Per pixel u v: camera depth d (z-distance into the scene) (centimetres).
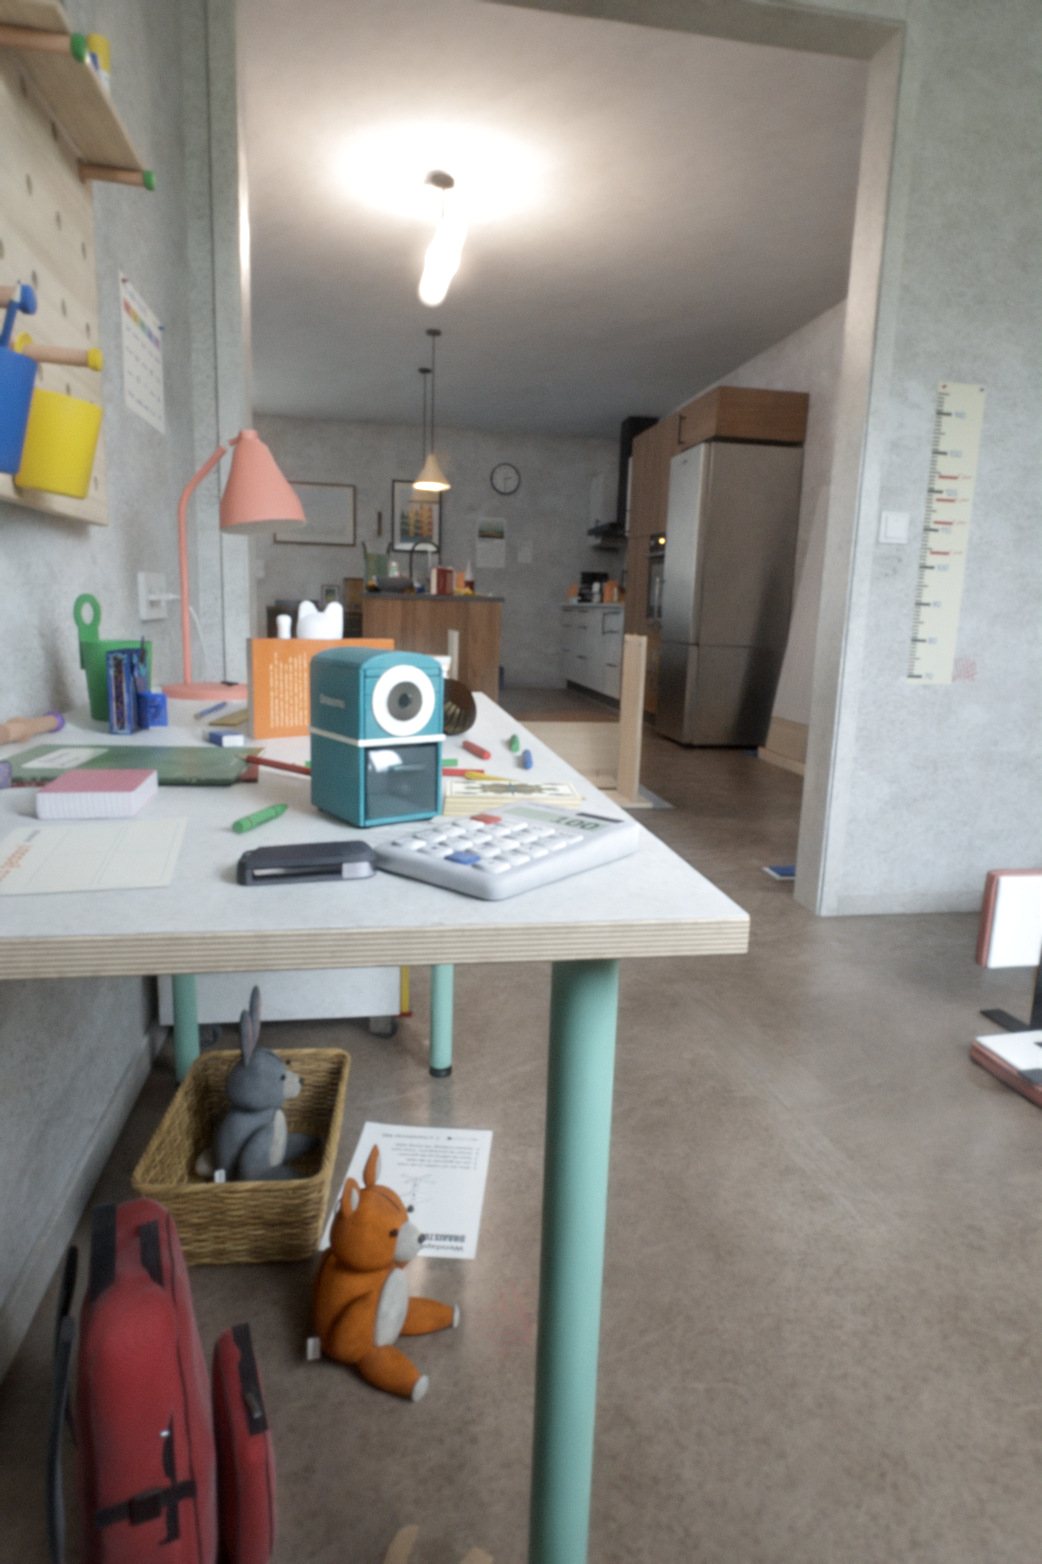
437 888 49.4
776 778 480.4
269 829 60.7
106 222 140.1
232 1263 116.6
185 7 193.3
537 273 477.2
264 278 498.5
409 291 511.5
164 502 179.7
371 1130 147.2
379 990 173.3
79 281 113.9
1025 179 232.0
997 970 225.0
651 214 401.3
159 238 174.9
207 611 217.3
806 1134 150.8
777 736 532.4
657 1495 88.1
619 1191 134.3
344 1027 183.0
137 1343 67.8
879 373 233.7
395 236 435.2
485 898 47.3
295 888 48.5
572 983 51.6
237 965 42.5
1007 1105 162.0
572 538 947.4
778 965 223.4
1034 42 225.8
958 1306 113.9
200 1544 72.0
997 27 223.5
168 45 182.0
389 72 300.3
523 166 361.5
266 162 365.4
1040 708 262.1
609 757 456.7
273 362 675.7
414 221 417.3
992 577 251.5
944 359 237.3
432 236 433.7
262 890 48.0
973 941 244.9
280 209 409.2
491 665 573.3
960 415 240.8
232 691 136.2
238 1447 75.5
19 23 85.9
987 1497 89.0
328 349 635.6
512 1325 108.5
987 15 222.6
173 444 187.7
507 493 923.3
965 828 265.3
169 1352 69.3
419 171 368.7
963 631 253.1
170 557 185.1
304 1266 116.9
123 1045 150.3
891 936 246.6
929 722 256.7
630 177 367.6
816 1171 140.8
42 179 101.0
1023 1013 200.6
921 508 244.0
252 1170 124.7
